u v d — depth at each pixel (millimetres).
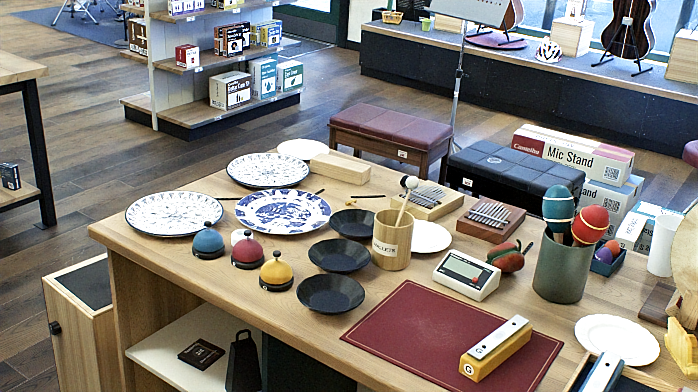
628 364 1364
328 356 1367
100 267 2226
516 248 1647
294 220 1829
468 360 1302
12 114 4696
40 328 2683
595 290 1628
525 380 1320
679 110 4600
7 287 2911
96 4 7365
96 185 3817
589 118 4974
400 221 1684
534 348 1410
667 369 1383
